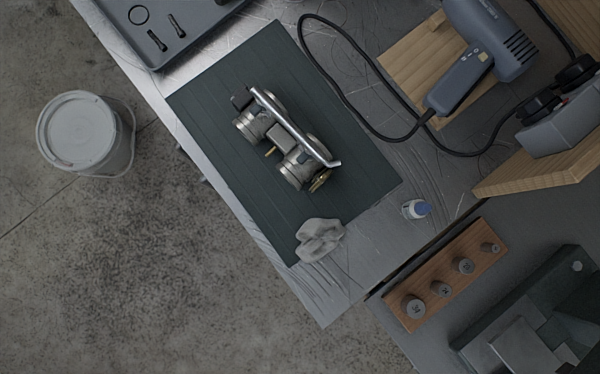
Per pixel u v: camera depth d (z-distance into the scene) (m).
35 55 1.682
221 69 0.738
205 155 0.726
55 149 1.419
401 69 0.737
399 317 0.814
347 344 1.560
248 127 0.670
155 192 1.622
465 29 0.696
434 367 0.821
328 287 0.701
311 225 0.684
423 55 0.739
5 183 1.628
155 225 1.609
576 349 0.775
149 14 0.749
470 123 0.730
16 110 1.658
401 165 0.723
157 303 1.578
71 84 1.669
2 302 1.580
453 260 0.818
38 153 1.640
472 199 0.716
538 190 0.857
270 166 0.719
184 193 1.621
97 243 1.602
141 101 1.660
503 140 0.727
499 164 0.722
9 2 1.707
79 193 1.623
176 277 1.588
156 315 1.573
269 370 1.551
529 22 0.749
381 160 0.720
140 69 0.742
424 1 0.754
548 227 0.849
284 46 0.742
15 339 1.565
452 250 0.827
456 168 0.722
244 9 0.753
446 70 0.736
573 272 0.791
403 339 0.827
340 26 0.749
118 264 1.594
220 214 1.612
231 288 1.583
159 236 1.604
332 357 1.555
